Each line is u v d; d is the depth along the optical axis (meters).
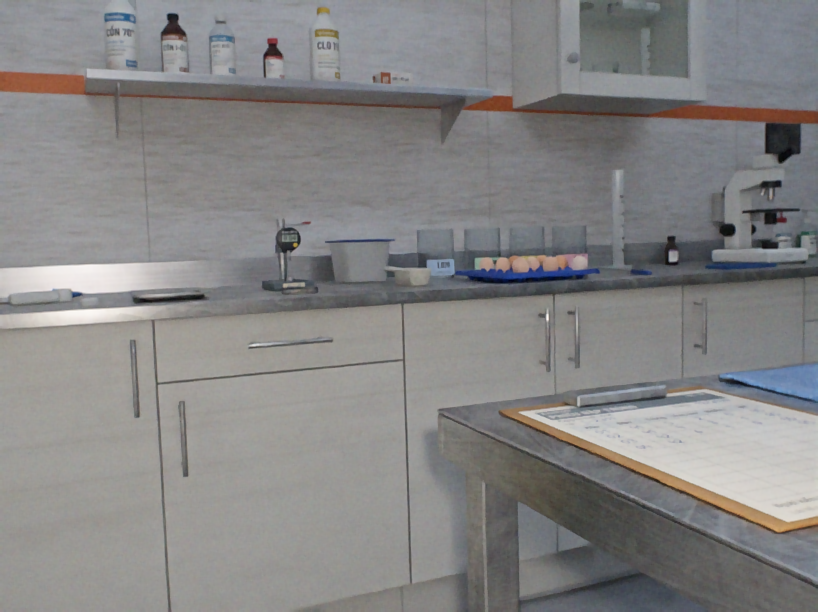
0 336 1.605
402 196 2.628
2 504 1.626
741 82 3.178
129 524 1.728
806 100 3.325
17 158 2.170
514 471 0.611
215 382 1.782
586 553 2.304
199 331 1.761
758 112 3.222
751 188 2.778
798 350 2.502
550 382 2.139
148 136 2.301
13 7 2.143
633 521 0.480
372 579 1.968
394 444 1.968
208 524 1.797
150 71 2.291
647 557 0.470
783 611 0.379
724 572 0.413
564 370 2.154
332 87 2.283
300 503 1.880
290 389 1.853
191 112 2.344
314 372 1.873
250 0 2.391
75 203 2.235
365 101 2.500
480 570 0.701
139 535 1.738
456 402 2.029
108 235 2.275
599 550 2.322
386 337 1.940
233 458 1.810
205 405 1.777
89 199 2.249
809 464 0.522
